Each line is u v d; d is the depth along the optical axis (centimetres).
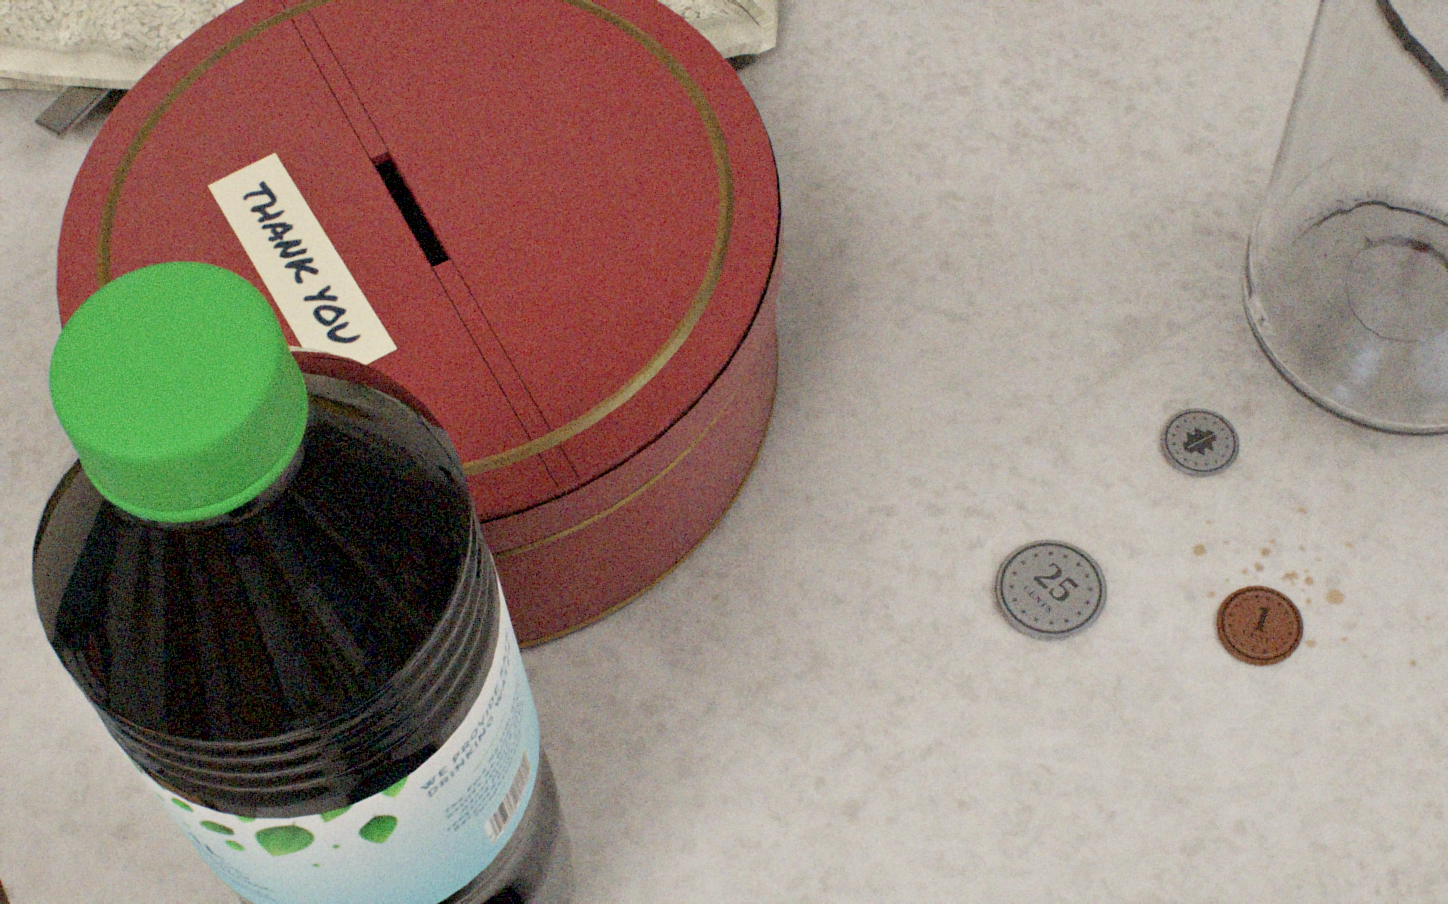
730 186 42.9
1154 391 47.6
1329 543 45.4
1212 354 48.1
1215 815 42.2
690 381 40.5
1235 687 43.7
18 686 44.8
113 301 25.1
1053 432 47.2
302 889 32.1
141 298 25.1
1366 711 43.3
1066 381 47.9
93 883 42.4
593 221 42.6
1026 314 48.9
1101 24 53.5
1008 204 50.5
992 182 50.9
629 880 42.1
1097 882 41.6
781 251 43.1
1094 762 43.0
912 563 45.6
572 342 41.1
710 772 43.2
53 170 52.4
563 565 42.1
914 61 53.0
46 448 48.0
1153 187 50.7
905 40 53.4
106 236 42.9
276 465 25.4
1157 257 49.6
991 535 45.9
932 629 44.7
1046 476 46.6
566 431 40.0
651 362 40.7
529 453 39.8
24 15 52.6
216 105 44.7
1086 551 45.6
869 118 52.1
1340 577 44.9
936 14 53.8
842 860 42.1
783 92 52.6
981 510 46.2
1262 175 50.7
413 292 41.9
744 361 41.7
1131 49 53.0
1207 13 53.6
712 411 41.3
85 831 43.0
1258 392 47.5
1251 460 46.6
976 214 50.4
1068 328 48.6
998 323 48.8
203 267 25.3
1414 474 46.2
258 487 25.3
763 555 45.8
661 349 40.9
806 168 51.3
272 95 44.8
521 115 44.1
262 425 24.6
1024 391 47.8
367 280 42.1
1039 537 45.8
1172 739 43.2
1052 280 49.3
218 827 30.2
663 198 42.8
